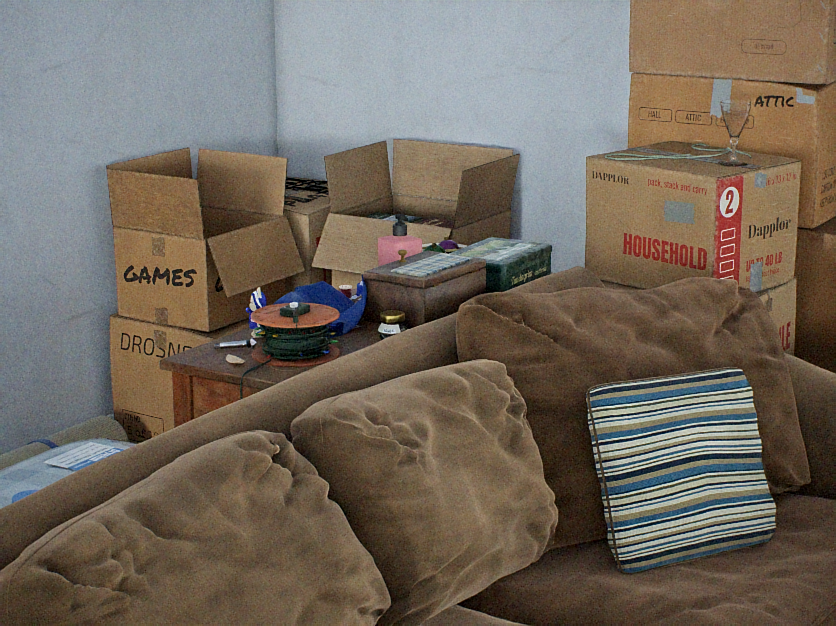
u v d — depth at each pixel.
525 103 5.323
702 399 3.329
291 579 2.616
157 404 5.163
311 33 5.705
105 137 5.159
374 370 3.278
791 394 3.685
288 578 2.614
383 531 2.863
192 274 4.986
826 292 4.455
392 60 5.554
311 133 5.795
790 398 3.673
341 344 3.642
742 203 4.118
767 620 3.050
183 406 3.558
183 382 3.543
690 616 3.063
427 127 5.538
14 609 2.357
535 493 3.192
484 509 3.035
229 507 2.635
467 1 5.355
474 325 3.414
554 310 3.488
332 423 2.883
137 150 5.287
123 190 5.043
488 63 5.363
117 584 2.427
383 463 2.863
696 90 4.503
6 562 2.485
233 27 5.598
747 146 4.459
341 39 5.645
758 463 3.378
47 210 4.994
